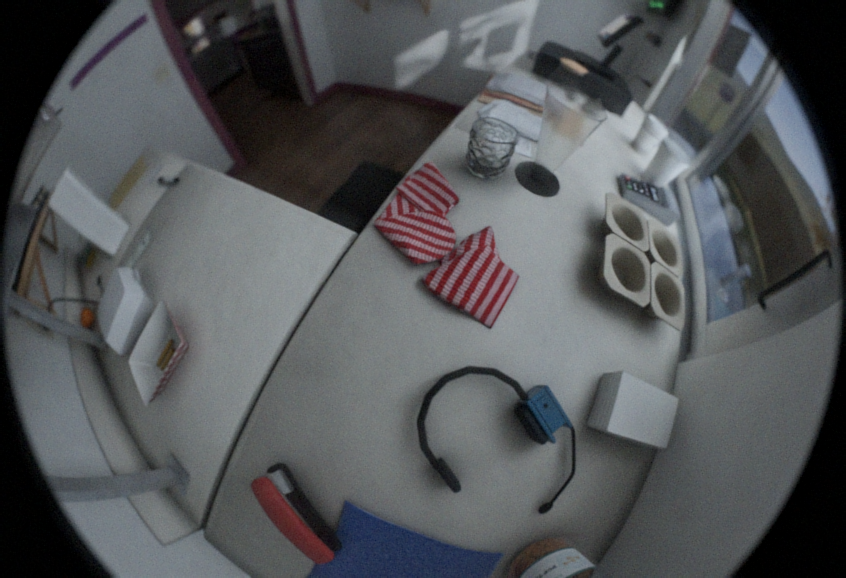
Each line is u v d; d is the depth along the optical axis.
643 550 0.130
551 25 0.894
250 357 0.305
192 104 0.958
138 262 0.357
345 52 1.692
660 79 0.502
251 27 2.134
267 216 0.389
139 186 0.459
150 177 0.467
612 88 0.520
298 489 0.238
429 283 0.334
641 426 0.233
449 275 0.334
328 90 2.060
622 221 0.390
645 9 0.388
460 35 1.252
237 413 0.275
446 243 0.368
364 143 1.774
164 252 0.365
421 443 0.260
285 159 1.727
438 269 0.340
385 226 0.368
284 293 0.340
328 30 1.470
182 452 0.237
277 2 0.917
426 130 1.843
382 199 1.557
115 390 0.247
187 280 0.344
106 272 0.346
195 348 0.303
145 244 0.372
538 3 0.784
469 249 0.350
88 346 0.243
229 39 2.028
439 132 1.836
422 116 1.923
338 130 1.848
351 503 0.242
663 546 0.104
